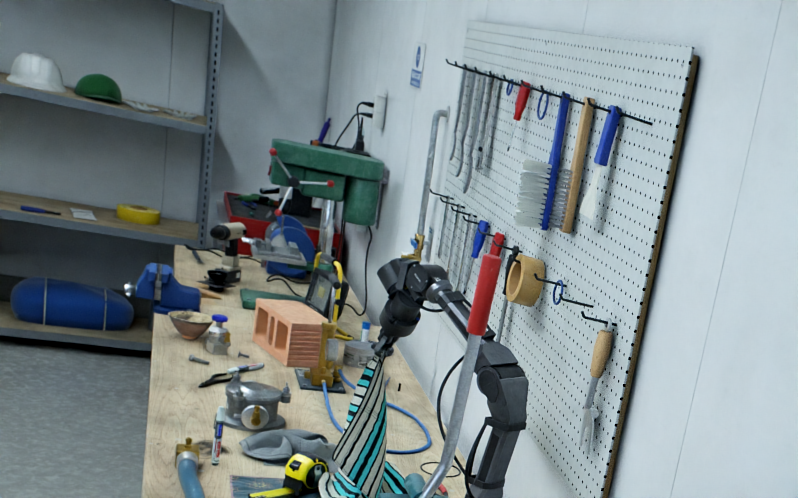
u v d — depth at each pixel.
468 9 3.484
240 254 5.133
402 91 4.389
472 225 3.162
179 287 3.692
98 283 6.314
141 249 6.338
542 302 2.533
